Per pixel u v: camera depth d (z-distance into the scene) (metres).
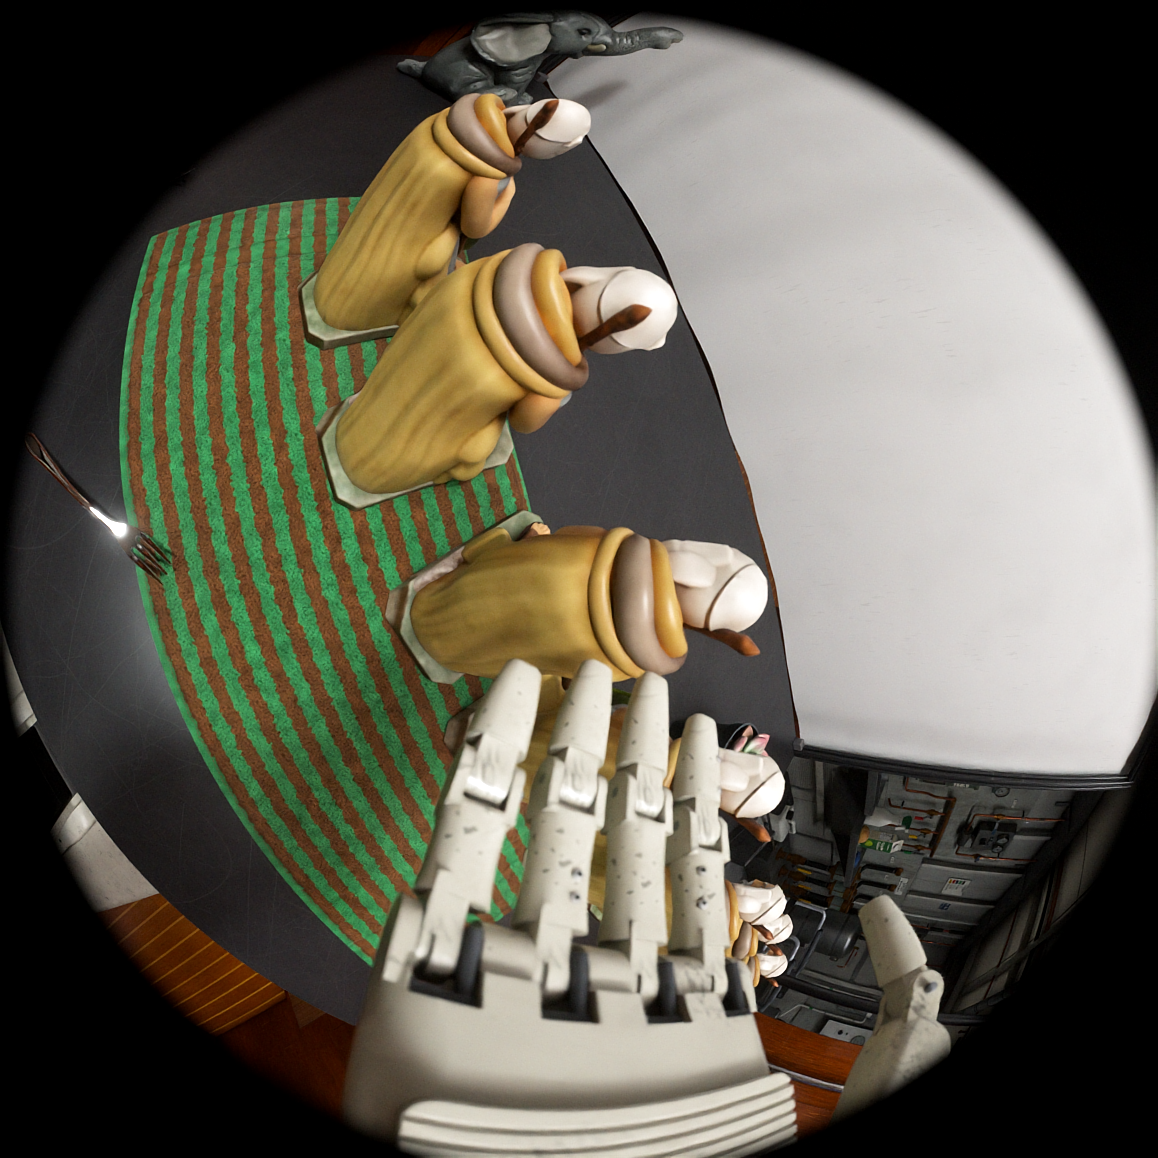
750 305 0.428
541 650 0.184
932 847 1.365
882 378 0.366
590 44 0.145
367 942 0.225
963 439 0.327
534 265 0.110
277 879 0.192
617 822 0.090
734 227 0.375
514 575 0.177
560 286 0.112
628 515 0.413
